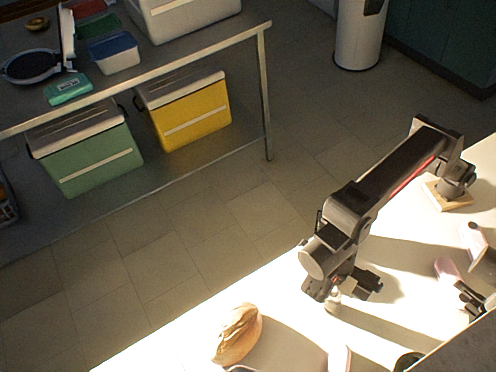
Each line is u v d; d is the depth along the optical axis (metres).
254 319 0.903
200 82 2.108
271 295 1.001
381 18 2.653
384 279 0.996
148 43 1.776
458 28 2.442
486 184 1.135
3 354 1.922
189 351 0.940
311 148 2.511
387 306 0.955
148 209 2.353
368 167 2.368
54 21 1.979
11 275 2.181
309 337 0.930
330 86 2.855
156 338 0.968
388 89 2.767
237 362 0.914
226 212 2.278
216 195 2.362
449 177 0.914
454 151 0.747
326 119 2.656
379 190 0.678
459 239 1.041
